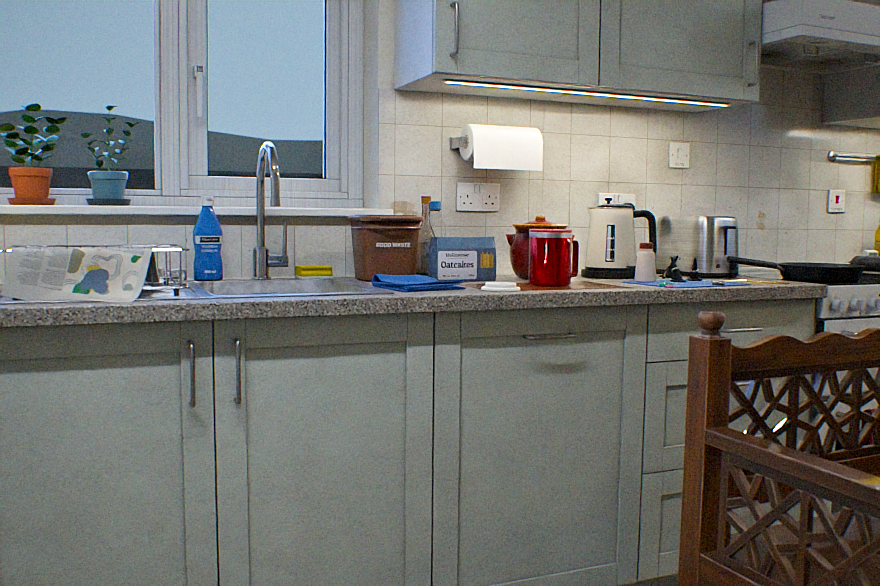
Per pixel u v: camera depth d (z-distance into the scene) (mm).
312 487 1848
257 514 1805
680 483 2241
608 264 2451
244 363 1758
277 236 2332
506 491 2041
